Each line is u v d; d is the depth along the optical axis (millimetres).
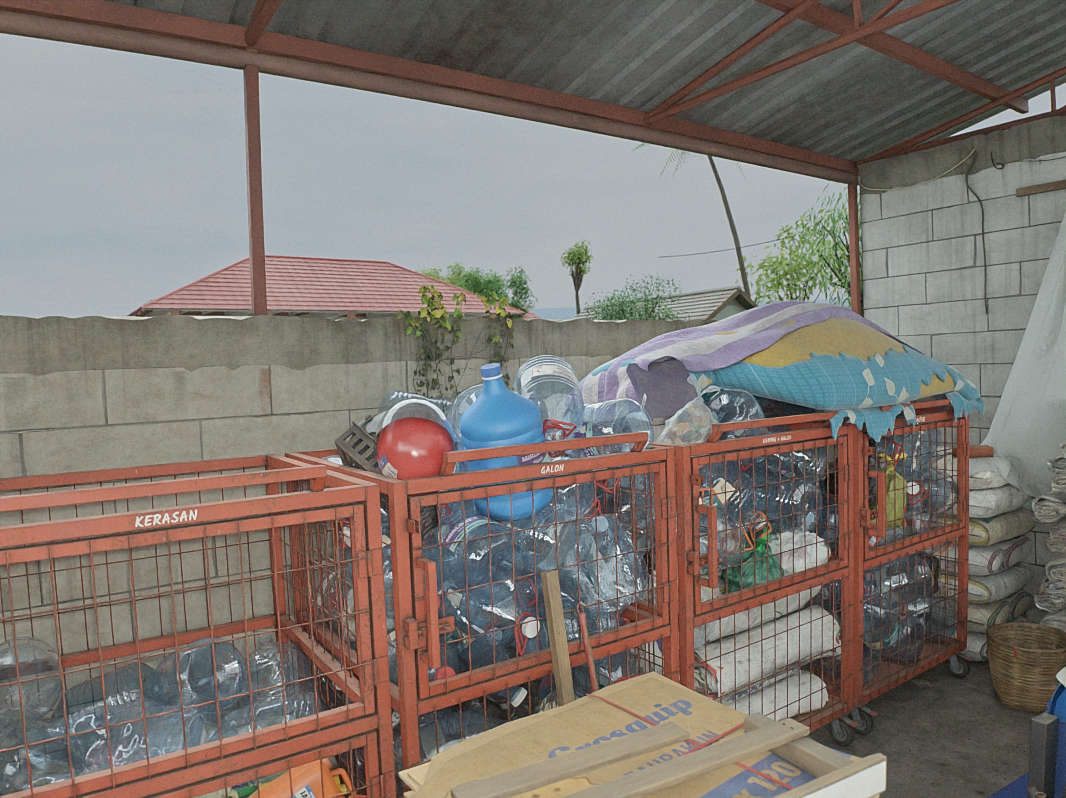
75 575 2612
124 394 2696
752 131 4809
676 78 4035
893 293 5149
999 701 3590
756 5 3412
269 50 3094
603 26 3440
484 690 2185
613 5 3315
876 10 3565
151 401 2749
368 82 3213
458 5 3128
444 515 2563
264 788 2000
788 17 3340
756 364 3176
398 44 3339
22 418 2513
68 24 2558
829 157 5331
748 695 3131
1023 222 4403
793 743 1287
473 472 2166
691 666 2682
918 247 4977
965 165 4668
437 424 2166
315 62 3242
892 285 5152
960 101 4735
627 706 1560
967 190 4675
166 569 2786
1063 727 2063
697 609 2696
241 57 2905
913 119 4903
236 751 1792
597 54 3697
